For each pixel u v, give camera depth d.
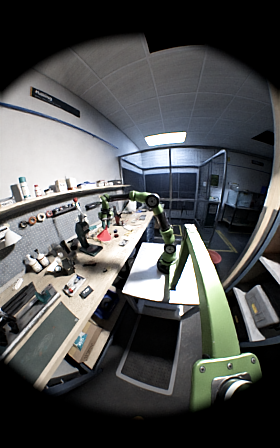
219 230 2.336
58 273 0.436
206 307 0.062
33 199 0.335
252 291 0.316
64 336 0.143
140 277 0.552
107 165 1.289
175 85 0.362
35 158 0.365
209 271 0.099
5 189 0.223
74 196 0.827
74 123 0.540
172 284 0.361
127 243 0.759
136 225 1.099
